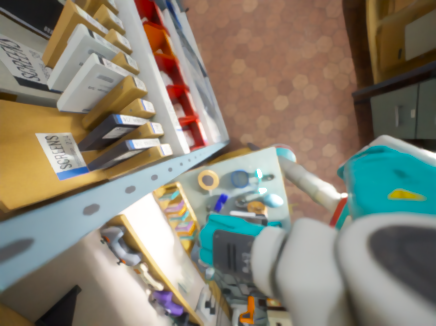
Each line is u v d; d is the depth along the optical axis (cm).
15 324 11.5
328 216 128.5
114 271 30.6
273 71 102.5
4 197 14.3
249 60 104.4
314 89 98.5
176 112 52.7
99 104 22.8
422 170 5.6
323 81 94.7
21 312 16.9
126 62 19.3
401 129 63.5
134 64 21.2
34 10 17.3
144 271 31.8
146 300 35.2
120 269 32.2
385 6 59.5
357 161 10.0
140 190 12.9
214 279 73.2
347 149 105.0
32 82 19.2
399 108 61.5
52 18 18.5
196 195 55.3
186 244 60.6
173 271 50.3
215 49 108.1
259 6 88.4
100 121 26.2
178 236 57.3
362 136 98.3
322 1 77.1
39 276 18.8
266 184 45.5
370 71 82.7
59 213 6.4
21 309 17.0
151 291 38.0
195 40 109.4
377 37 64.1
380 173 7.0
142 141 21.3
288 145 118.4
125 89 20.3
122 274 32.1
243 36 99.2
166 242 52.4
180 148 25.7
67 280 21.7
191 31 99.9
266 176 44.6
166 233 54.1
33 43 20.6
